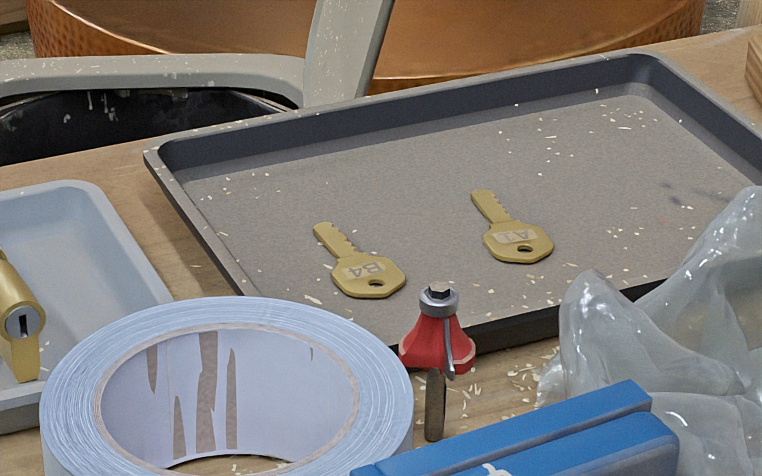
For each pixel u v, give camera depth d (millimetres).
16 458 622
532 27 2107
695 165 800
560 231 750
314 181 781
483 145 811
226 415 615
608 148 811
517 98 832
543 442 521
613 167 797
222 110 1580
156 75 1553
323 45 1503
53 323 686
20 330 647
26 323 642
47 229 737
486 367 673
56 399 562
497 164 797
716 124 809
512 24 2113
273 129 788
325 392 594
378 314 696
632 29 2109
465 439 517
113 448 542
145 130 1596
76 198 736
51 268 719
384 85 1995
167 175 745
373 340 593
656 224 756
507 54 2045
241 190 774
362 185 779
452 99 819
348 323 601
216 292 712
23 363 649
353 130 803
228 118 1583
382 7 1236
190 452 619
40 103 1557
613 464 515
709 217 762
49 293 704
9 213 729
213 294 711
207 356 602
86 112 1577
